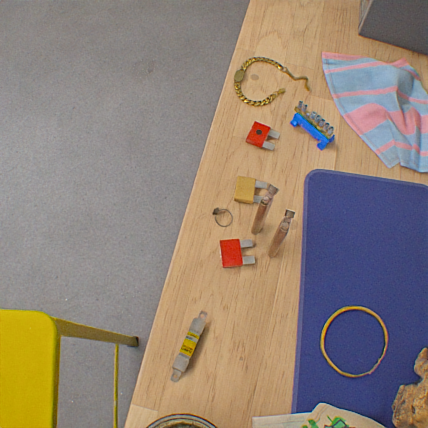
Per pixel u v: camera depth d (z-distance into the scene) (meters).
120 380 1.230
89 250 1.388
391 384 0.409
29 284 1.328
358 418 0.384
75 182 1.484
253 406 0.399
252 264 0.458
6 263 1.351
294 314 0.438
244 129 0.526
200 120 1.616
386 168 0.516
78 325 0.788
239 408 0.398
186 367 0.403
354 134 0.534
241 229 0.473
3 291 1.312
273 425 0.390
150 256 1.392
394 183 0.504
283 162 0.510
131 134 1.575
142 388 0.400
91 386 1.216
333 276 0.453
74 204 1.450
